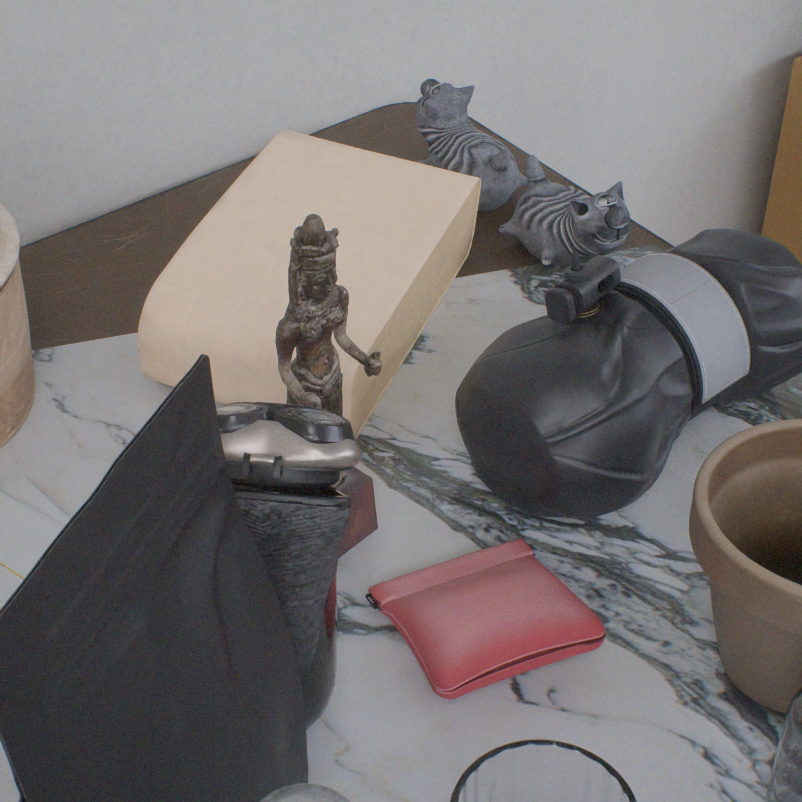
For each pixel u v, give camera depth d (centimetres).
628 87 136.7
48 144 102.2
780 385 89.7
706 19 138.6
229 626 56.7
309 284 69.8
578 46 129.8
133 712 50.9
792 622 65.1
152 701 51.7
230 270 86.0
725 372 81.9
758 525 73.7
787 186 150.2
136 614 50.9
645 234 100.7
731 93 146.7
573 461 76.6
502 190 101.0
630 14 131.9
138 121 105.7
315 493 62.8
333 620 66.2
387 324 85.0
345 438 61.0
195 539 54.7
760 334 82.8
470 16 120.2
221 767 56.1
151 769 52.0
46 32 97.9
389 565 78.8
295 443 60.3
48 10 97.2
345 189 92.5
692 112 144.4
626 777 69.4
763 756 70.3
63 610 47.1
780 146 148.8
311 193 91.7
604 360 77.3
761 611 65.7
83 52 100.3
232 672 56.4
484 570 77.2
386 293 86.1
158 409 50.6
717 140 149.1
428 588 76.4
